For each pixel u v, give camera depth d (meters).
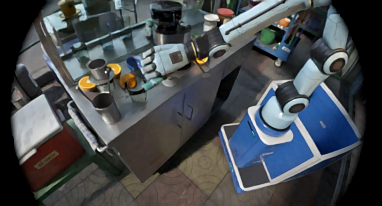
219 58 0.838
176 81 0.690
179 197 1.143
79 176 1.157
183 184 1.204
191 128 1.142
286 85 0.674
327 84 2.189
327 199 1.160
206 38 0.480
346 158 1.415
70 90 0.618
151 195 1.134
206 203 1.130
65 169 0.800
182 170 1.271
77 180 1.136
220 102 1.545
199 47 0.481
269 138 0.794
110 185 1.146
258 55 2.465
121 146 0.575
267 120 0.776
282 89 0.683
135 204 1.084
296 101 0.626
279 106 0.733
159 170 1.255
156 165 1.024
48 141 0.622
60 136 0.663
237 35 0.443
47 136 0.607
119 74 0.663
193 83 0.716
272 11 0.384
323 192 1.202
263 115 0.798
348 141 0.875
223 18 0.984
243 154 0.999
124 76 0.636
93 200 1.064
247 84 1.996
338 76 2.296
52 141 0.640
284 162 0.937
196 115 1.052
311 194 1.195
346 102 1.981
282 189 1.220
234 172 1.144
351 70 2.168
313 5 0.355
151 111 0.587
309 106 1.198
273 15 0.390
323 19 3.031
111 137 0.507
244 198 1.166
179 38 0.616
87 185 1.124
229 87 1.484
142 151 0.738
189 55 0.487
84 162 0.839
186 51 0.484
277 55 2.168
